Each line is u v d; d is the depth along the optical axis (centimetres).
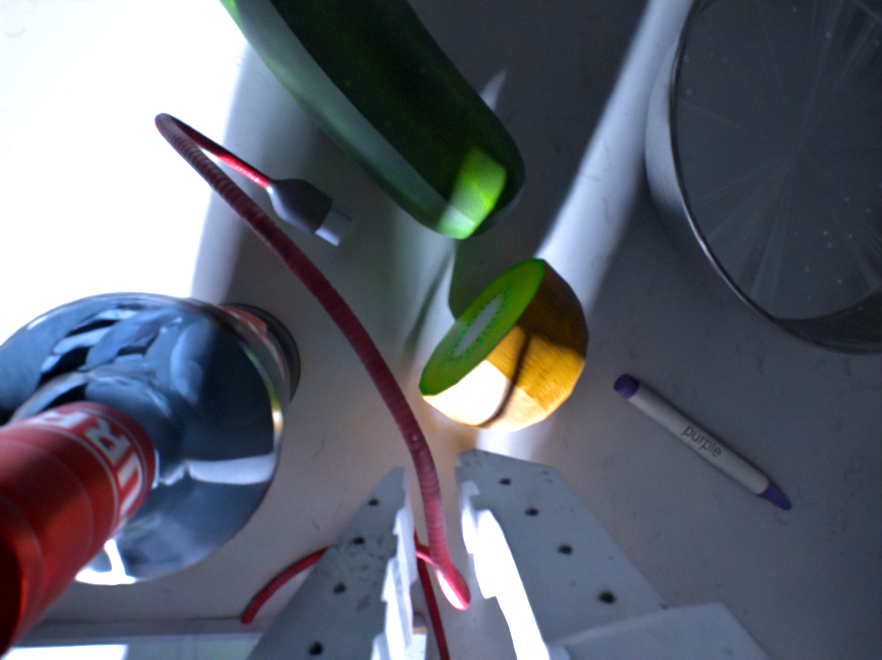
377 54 14.9
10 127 16.8
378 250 19.3
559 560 7.8
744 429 22.6
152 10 17.5
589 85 20.7
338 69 14.9
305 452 19.0
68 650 16.6
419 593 20.0
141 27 17.5
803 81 21.3
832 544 23.7
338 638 7.1
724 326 22.3
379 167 16.2
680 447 22.0
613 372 21.3
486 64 19.9
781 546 23.2
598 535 8.2
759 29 20.8
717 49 20.4
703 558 22.4
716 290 19.8
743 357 22.5
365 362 9.1
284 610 7.6
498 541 9.0
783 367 22.9
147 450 6.1
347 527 9.2
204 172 9.5
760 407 22.8
